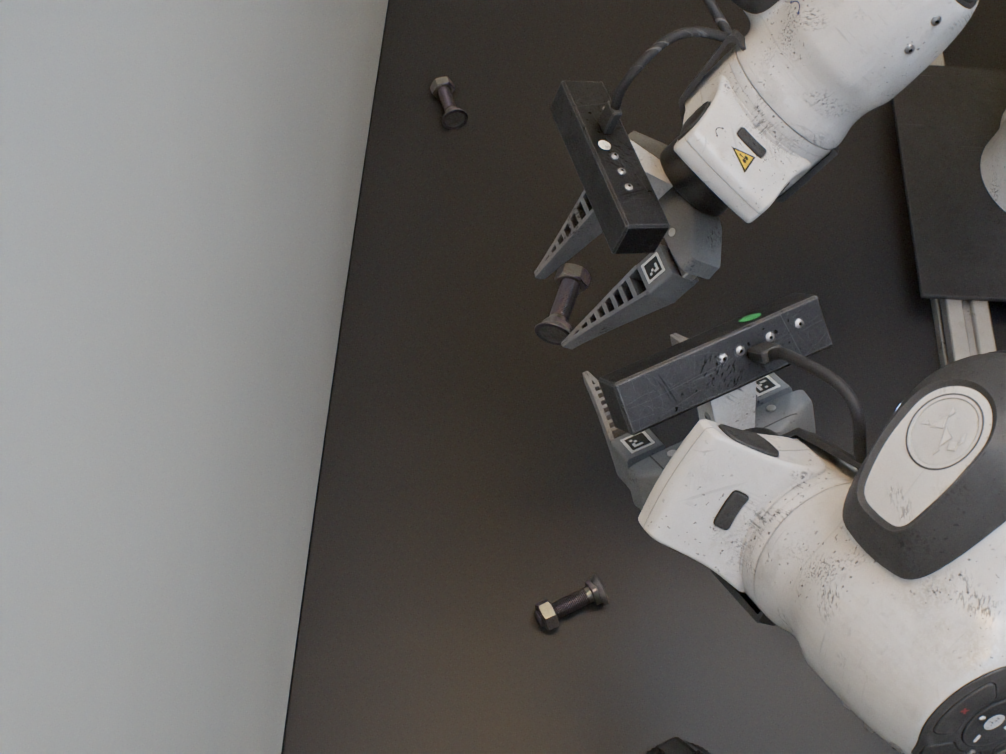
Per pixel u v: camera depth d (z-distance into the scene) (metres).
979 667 0.535
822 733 1.009
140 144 0.590
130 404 0.594
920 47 0.727
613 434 0.763
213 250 0.732
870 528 0.582
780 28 0.757
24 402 0.469
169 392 0.657
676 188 0.819
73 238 0.511
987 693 0.538
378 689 1.026
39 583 0.489
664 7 1.434
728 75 0.776
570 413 1.160
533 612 1.061
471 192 1.293
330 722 1.012
